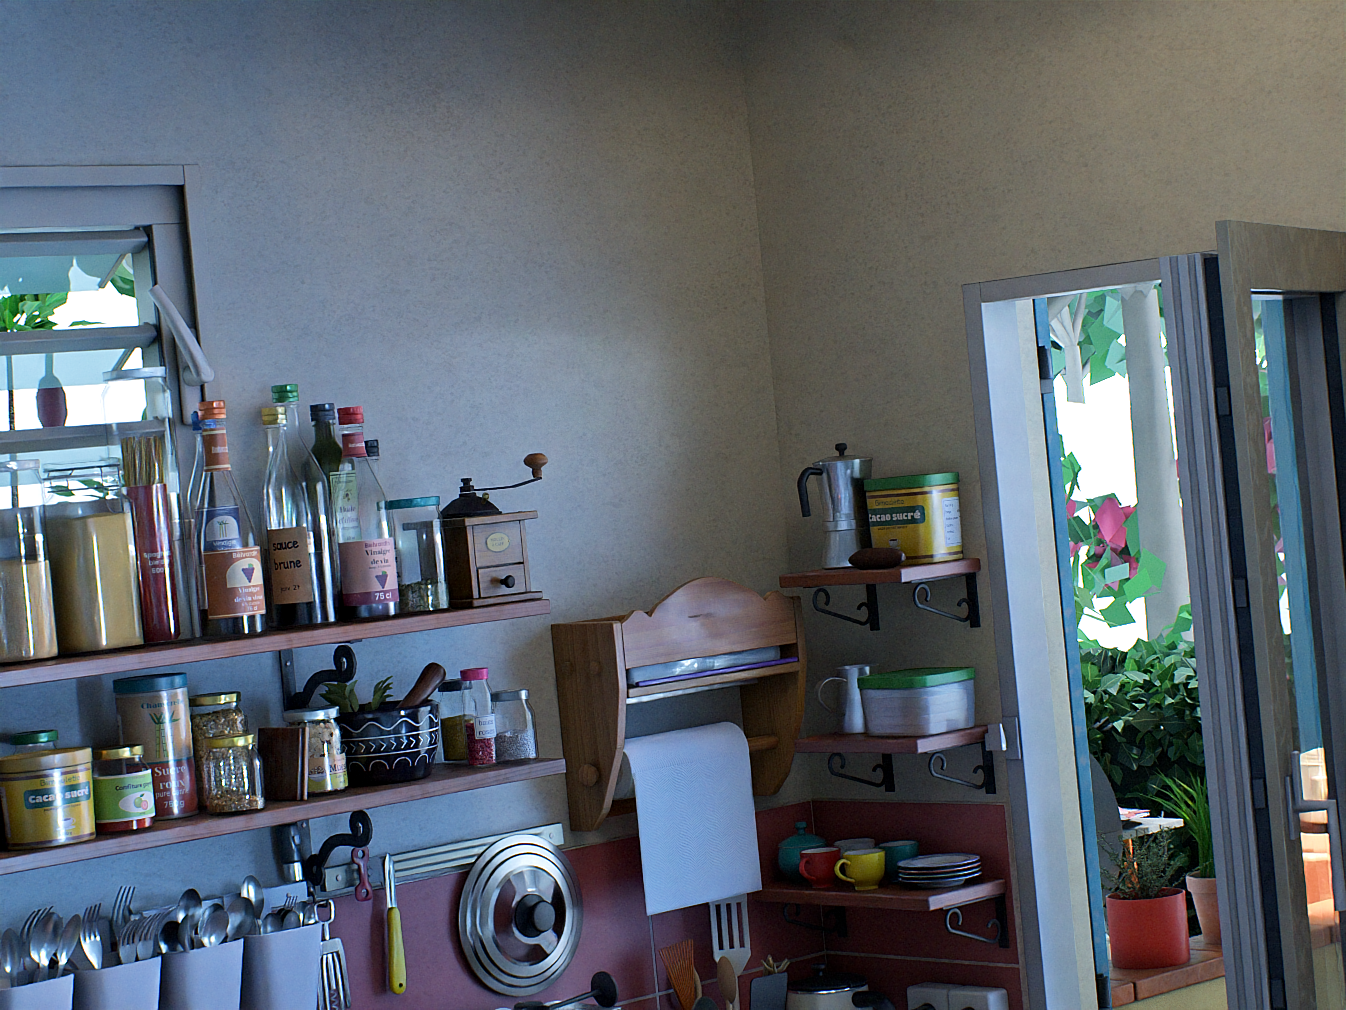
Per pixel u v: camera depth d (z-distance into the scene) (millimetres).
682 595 4514
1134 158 4302
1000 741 4506
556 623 4524
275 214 4237
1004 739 4509
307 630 3999
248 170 4211
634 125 4681
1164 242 4276
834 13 4689
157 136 4118
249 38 4224
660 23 4727
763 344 4835
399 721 4111
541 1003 4179
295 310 4251
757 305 4831
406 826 4330
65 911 3965
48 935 3781
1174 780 9131
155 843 3824
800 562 4831
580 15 4621
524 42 4546
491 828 4429
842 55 4683
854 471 4613
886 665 4716
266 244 4225
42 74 4007
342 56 4326
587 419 4589
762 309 4838
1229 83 4176
